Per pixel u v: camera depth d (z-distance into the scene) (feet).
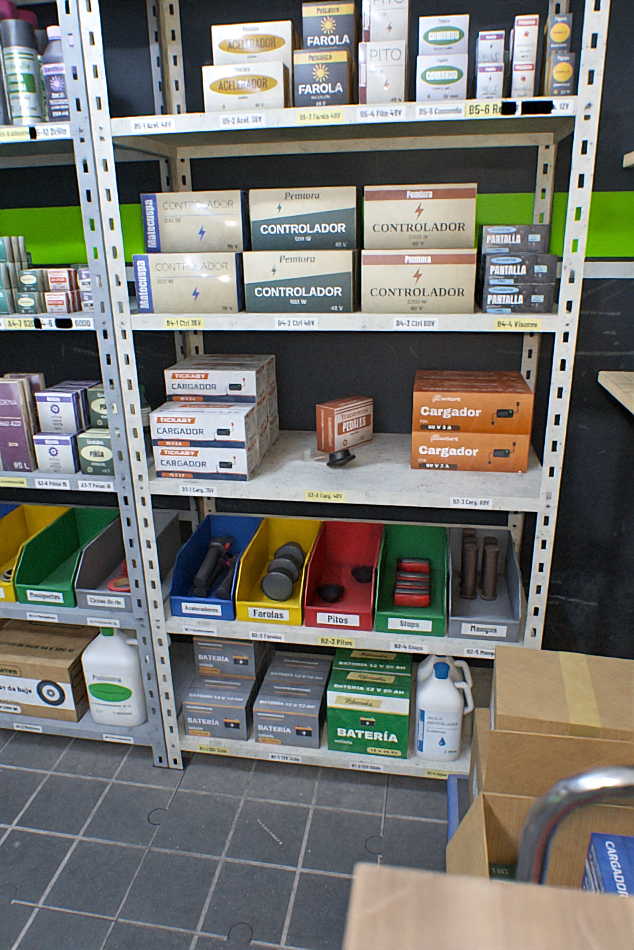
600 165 4.569
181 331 5.482
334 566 5.632
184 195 4.102
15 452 4.691
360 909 1.250
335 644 4.710
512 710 3.577
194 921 4.153
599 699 3.641
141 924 4.140
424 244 3.969
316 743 5.139
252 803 5.037
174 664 6.226
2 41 3.800
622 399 3.225
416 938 1.194
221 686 5.376
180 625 4.880
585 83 3.304
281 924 4.127
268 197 4.027
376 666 5.217
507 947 1.173
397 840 4.699
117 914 4.205
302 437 5.409
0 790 5.180
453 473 4.546
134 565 5.620
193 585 5.370
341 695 4.947
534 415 5.238
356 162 4.825
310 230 4.050
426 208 3.899
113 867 4.526
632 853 3.427
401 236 3.977
